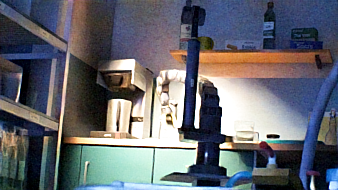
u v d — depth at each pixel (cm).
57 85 338.7
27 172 324.3
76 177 338.9
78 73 361.5
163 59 391.9
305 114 360.9
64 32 329.2
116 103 356.9
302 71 366.3
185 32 374.3
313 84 363.0
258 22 379.6
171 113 348.8
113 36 404.6
